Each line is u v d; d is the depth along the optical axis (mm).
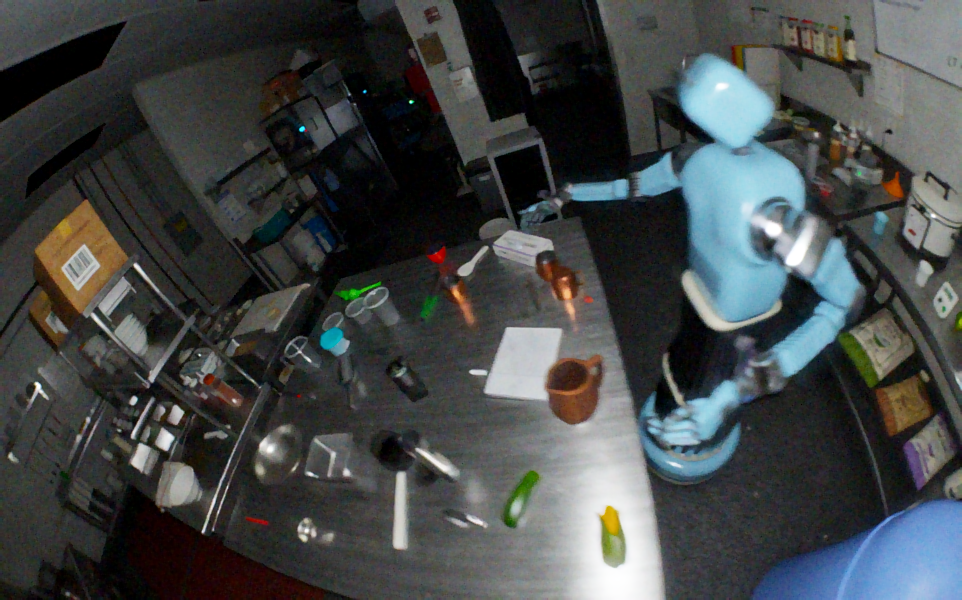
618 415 783
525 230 1405
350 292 1618
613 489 653
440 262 1615
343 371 1245
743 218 460
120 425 1453
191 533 1704
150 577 1344
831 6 693
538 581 555
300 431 1010
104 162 2516
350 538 749
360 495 847
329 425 1090
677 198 2720
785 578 556
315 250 3734
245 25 2519
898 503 405
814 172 1055
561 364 777
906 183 691
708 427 499
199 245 4112
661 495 1212
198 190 2672
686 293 780
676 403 973
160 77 2111
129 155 2910
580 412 737
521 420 876
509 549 630
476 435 888
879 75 621
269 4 2372
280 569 703
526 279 1307
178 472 963
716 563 886
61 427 1598
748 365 512
